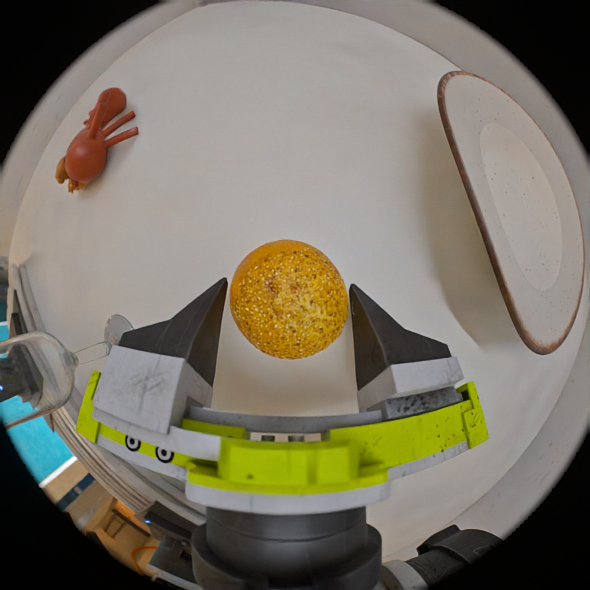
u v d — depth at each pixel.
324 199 0.131
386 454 0.052
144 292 0.138
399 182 0.128
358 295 0.108
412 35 0.102
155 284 0.137
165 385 0.054
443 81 0.064
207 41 0.118
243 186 0.132
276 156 0.130
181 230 0.134
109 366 0.053
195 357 0.071
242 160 0.130
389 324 0.087
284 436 0.141
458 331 0.134
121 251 0.136
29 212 0.138
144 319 0.139
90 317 0.141
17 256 0.145
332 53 0.119
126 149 0.131
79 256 0.138
